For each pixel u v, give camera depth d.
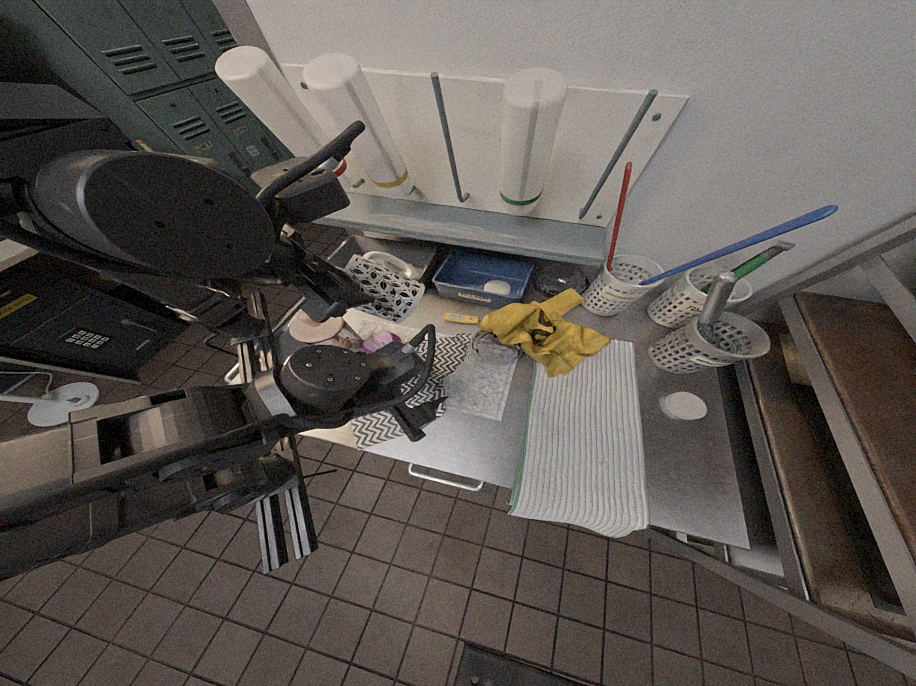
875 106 0.299
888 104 0.296
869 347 0.475
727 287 0.324
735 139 0.354
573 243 0.482
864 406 0.411
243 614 0.911
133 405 0.169
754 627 0.910
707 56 0.293
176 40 1.242
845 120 0.315
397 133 0.434
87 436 0.151
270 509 0.371
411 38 0.333
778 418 0.519
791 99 0.309
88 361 1.245
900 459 0.368
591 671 0.849
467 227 0.506
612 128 0.363
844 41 0.264
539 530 1.055
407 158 0.470
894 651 0.270
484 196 0.507
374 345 0.492
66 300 1.129
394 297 0.318
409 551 1.013
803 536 0.396
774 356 0.600
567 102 0.347
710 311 0.372
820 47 0.271
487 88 0.353
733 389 0.681
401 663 0.856
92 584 0.949
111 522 0.214
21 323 1.044
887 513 0.319
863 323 0.506
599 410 0.468
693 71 0.306
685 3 0.265
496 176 0.464
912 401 0.417
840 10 0.249
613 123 0.357
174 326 1.526
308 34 0.352
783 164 0.368
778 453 0.462
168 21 1.204
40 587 0.942
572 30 0.298
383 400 0.294
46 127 0.099
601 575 0.981
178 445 0.161
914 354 0.467
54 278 1.082
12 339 1.036
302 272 0.226
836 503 0.439
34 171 0.095
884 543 0.313
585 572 0.985
